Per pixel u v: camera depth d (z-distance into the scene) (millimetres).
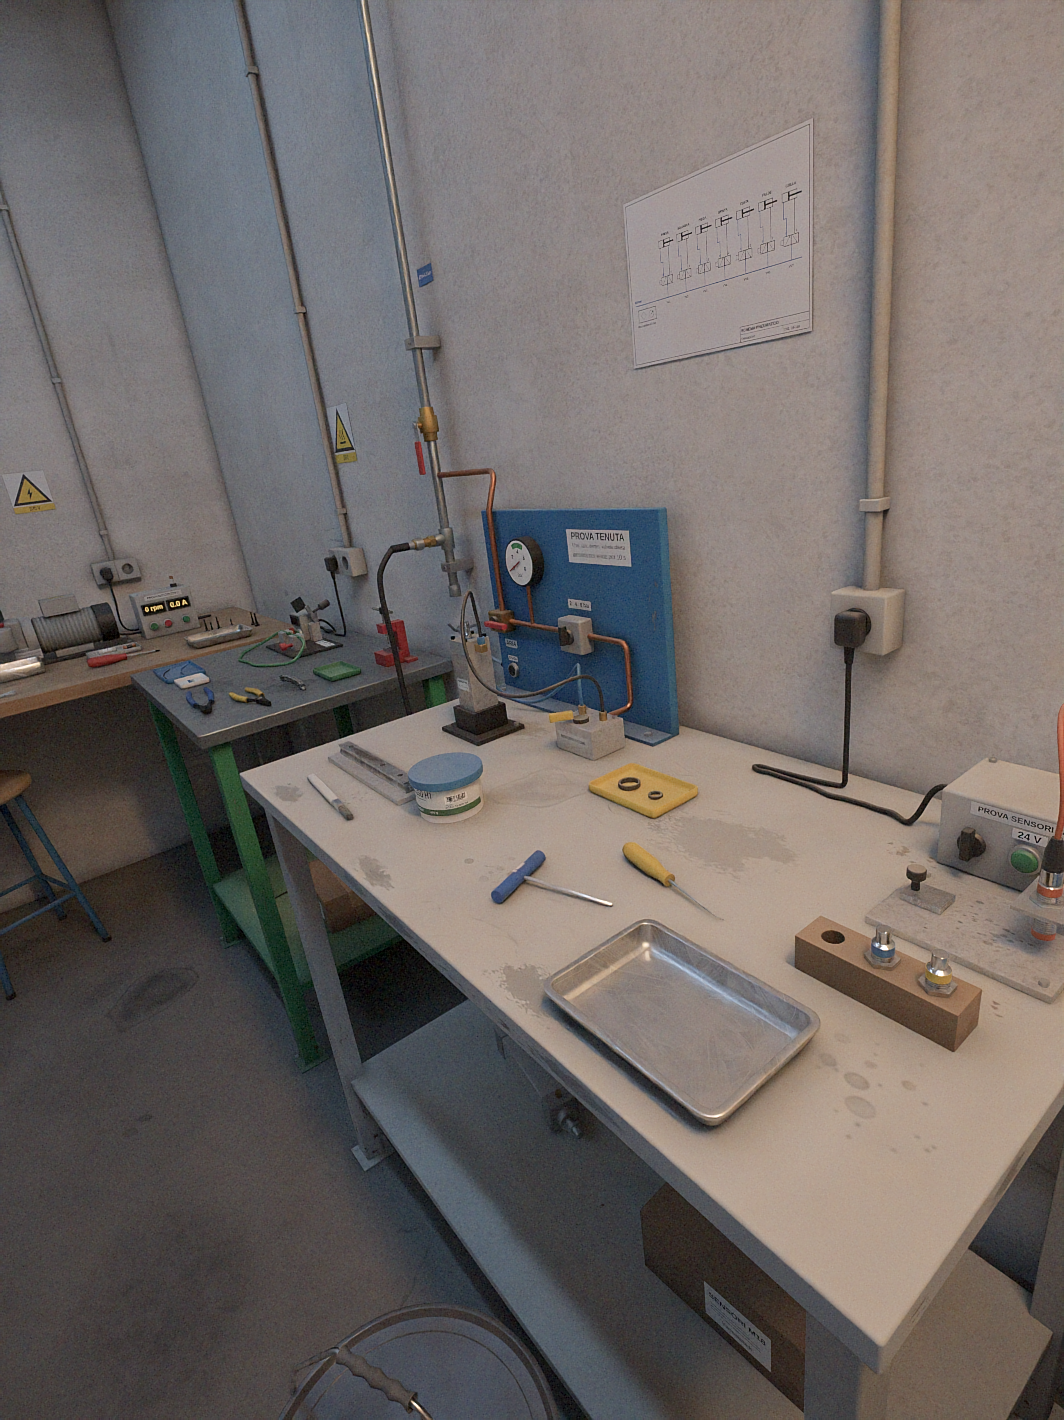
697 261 957
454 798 992
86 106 2353
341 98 1469
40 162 2314
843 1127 511
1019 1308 972
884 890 754
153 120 2296
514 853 910
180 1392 1186
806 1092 541
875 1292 413
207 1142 1640
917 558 853
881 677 934
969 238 717
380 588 1501
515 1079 1432
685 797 974
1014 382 725
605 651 1254
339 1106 1692
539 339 1235
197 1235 1437
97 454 2573
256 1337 1252
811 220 828
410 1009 1965
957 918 688
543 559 1310
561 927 760
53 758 2685
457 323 1396
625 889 810
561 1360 981
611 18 947
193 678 1913
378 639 2097
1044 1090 519
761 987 613
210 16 1797
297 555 2451
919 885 719
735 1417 902
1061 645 763
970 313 736
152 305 2579
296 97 1600
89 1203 1529
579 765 1131
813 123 796
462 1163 1275
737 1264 957
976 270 721
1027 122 655
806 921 723
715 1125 518
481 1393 809
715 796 986
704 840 886
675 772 1069
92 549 2624
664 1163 513
